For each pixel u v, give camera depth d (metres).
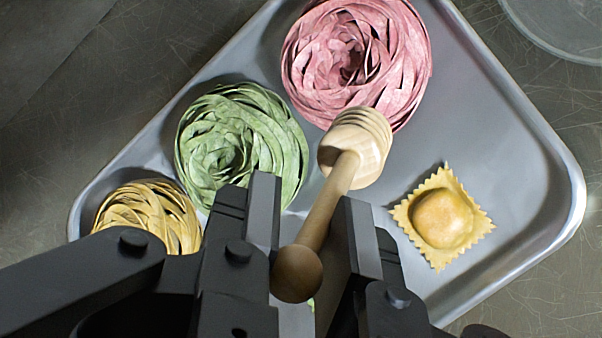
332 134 0.244
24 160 0.682
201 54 0.591
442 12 0.499
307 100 0.503
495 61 0.472
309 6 0.510
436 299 0.517
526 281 0.490
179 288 0.142
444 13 0.497
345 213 0.180
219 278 0.139
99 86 0.638
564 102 0.473
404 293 0.152
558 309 0.482
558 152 0.458
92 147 0.646
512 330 0.496
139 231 0.142
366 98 0.484
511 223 0.491
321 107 0.498
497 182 0.494
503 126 0.490
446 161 0.503
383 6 0.480
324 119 0.503
